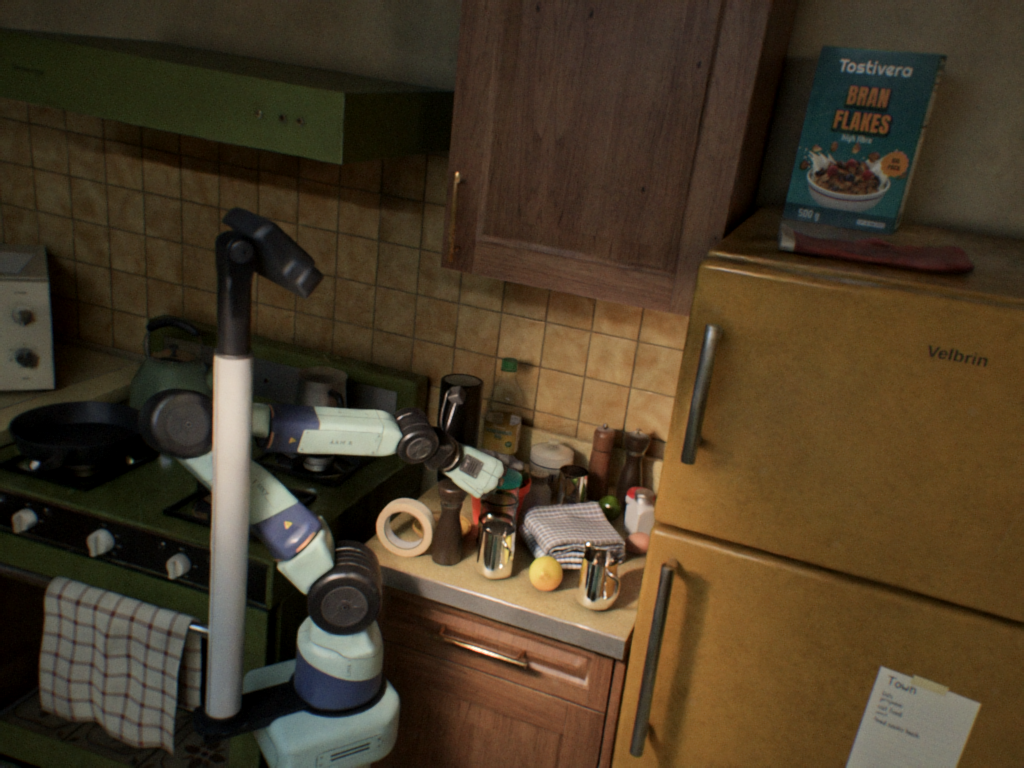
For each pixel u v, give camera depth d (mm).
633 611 1802
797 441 1434
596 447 2178
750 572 1518
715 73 1674
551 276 1877
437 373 2408
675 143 1730
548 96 1785
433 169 2262
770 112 1920
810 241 1523
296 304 2499
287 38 2298
